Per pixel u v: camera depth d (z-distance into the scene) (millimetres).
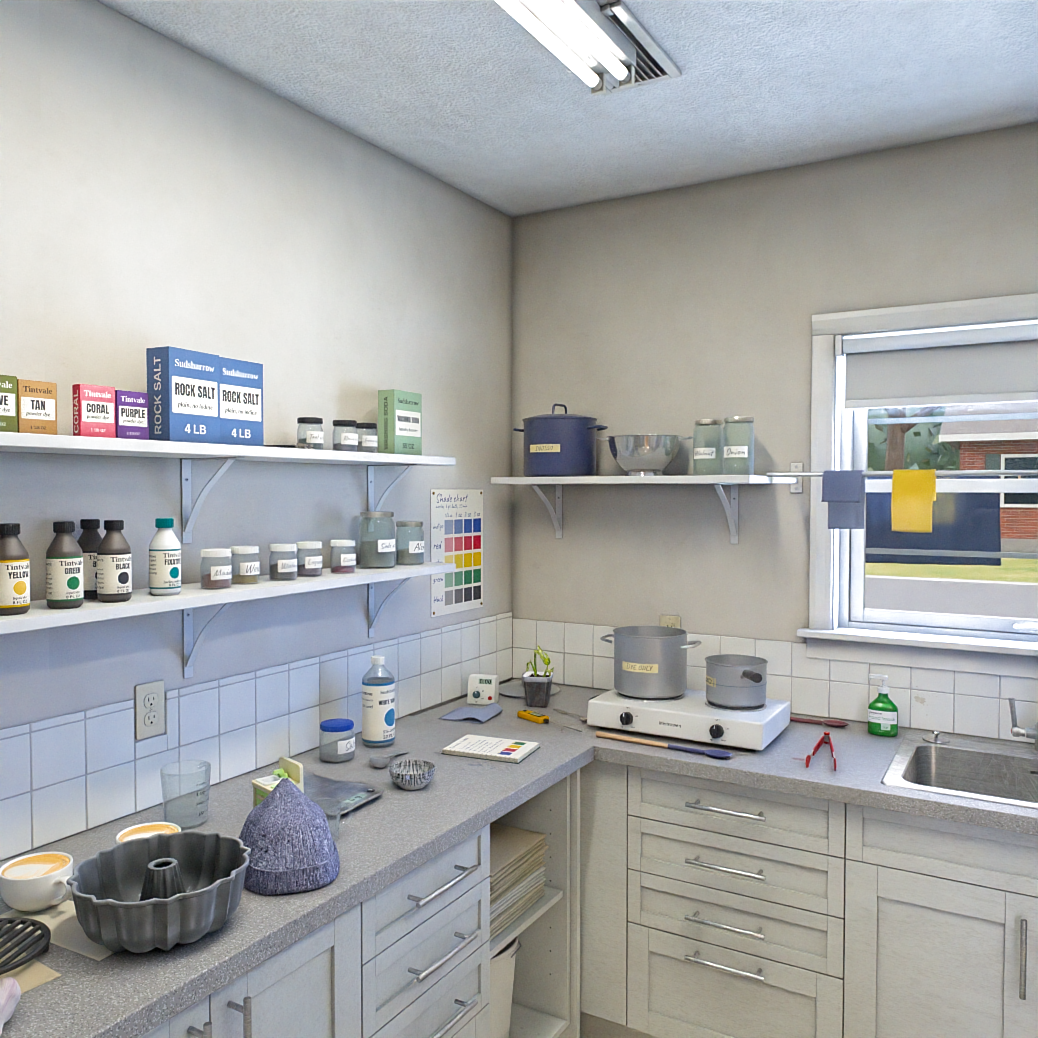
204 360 1816
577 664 3056
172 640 1933
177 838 1493
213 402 1839
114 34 1790
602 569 3005
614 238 2952
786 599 2694
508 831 2355
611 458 2978
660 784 2305
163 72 1891
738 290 2745
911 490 2247
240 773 2097
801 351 2653
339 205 2373
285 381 2212
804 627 2669
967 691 2443
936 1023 1983
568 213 3037
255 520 2133
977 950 1938
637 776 2329
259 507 2144
